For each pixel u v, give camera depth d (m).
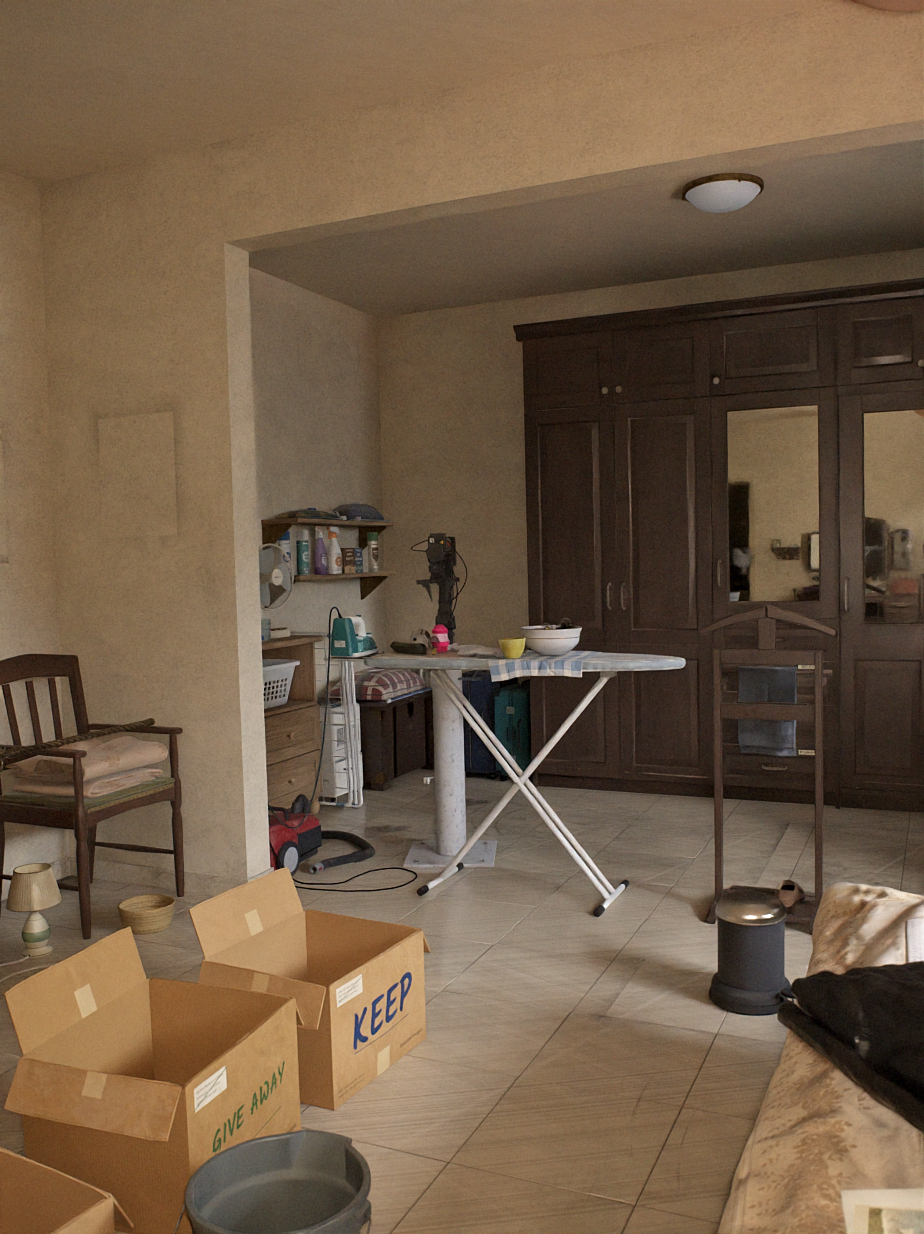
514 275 5.822
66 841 4.358
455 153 3.463
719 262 5.645
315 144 3.678
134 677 4.166
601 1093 2.480
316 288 5.987
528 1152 2.238
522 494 6.423
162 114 3.596
